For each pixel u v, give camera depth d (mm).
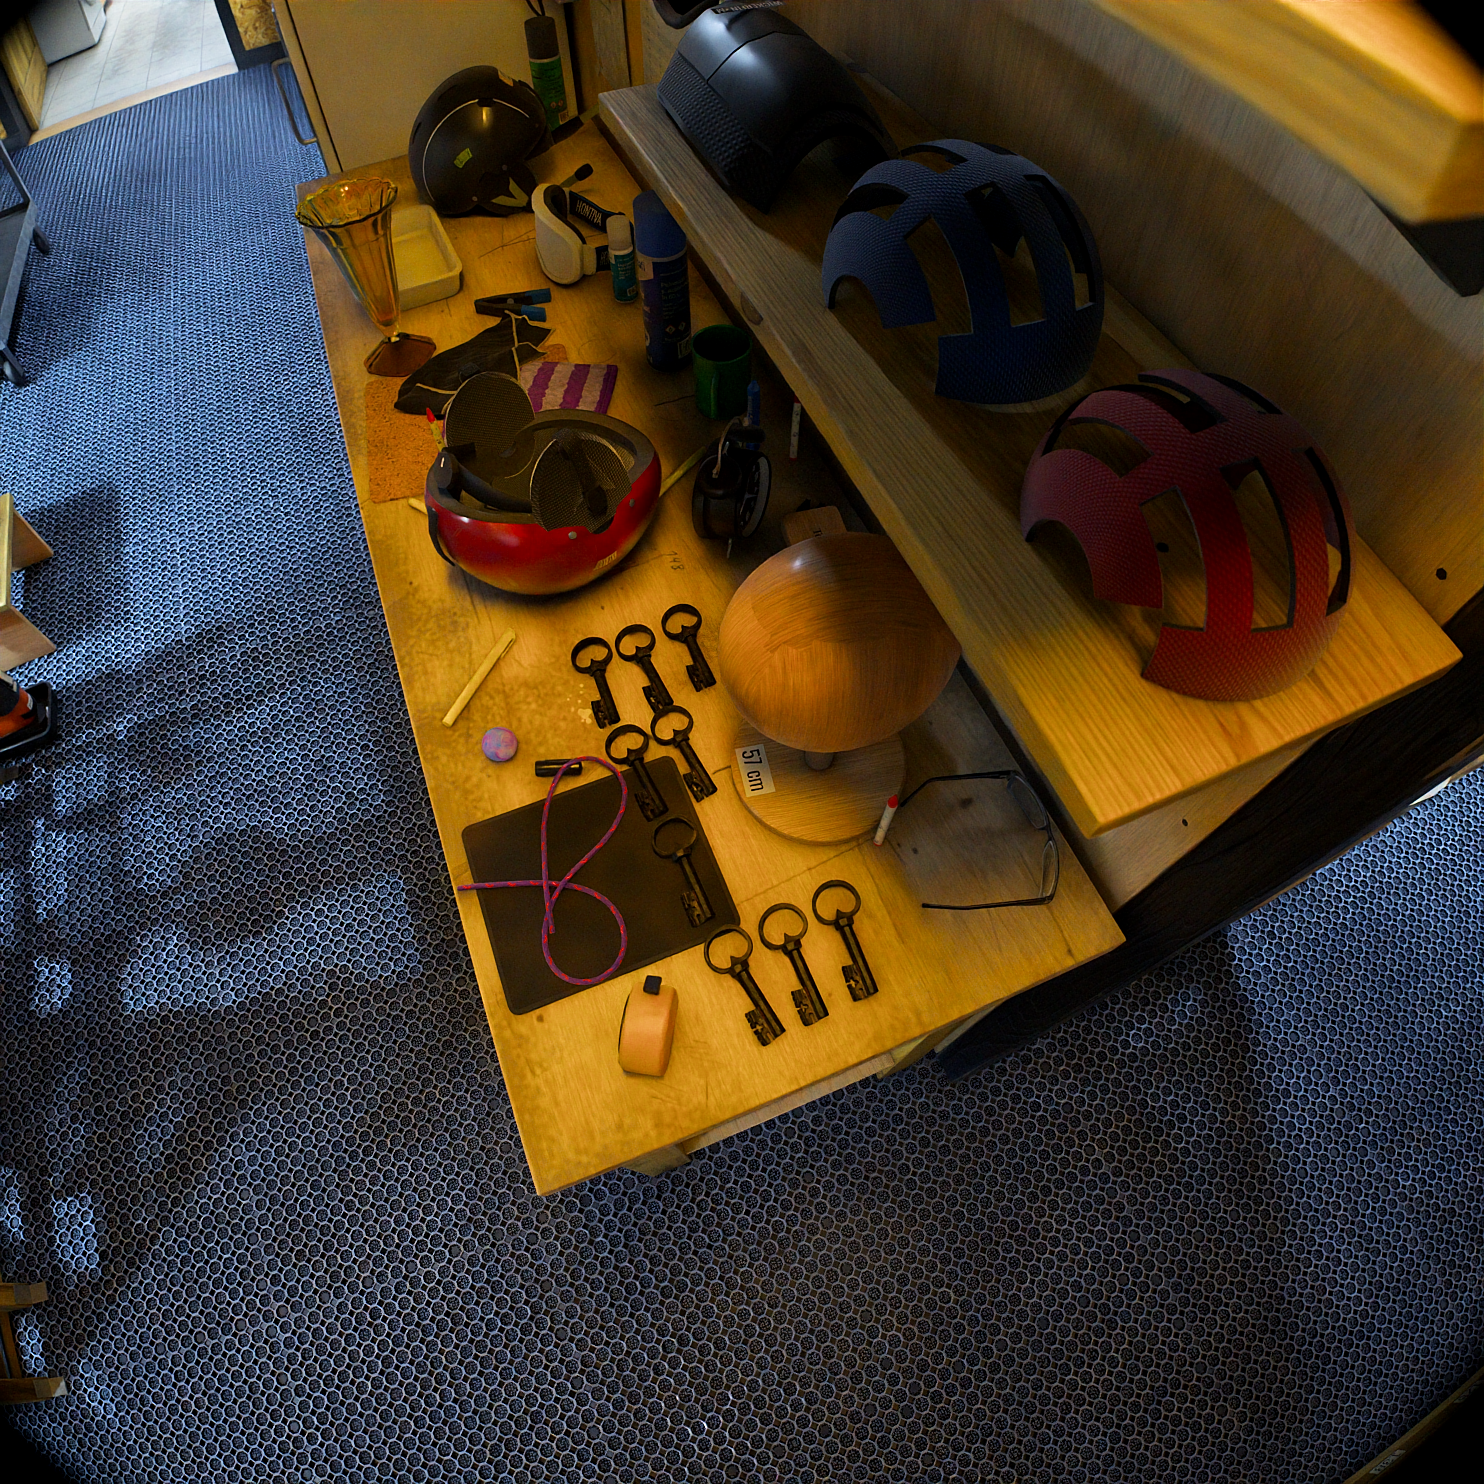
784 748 888
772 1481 1267
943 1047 1544
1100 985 913
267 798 1890
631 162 1507
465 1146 1531
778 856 849
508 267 1344
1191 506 358
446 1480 1263
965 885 832
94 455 2461
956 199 451
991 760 899
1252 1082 1563
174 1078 1583
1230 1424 1278
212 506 2326
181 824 1856
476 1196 1493
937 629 635
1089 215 556
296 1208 1478
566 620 995
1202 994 1645
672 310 1118
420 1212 1474
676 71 657
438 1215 1486
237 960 1701
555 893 820
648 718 929
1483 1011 1605
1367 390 415
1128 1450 1267
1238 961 1690
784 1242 1454
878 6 675
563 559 887
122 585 2194
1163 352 524
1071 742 388
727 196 615
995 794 879
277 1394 1319
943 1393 1326
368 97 1502
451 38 1472
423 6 1407
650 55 1208
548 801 871
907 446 482
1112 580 388
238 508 2327
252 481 2370
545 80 1476
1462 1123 1497
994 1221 1463
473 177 1336
